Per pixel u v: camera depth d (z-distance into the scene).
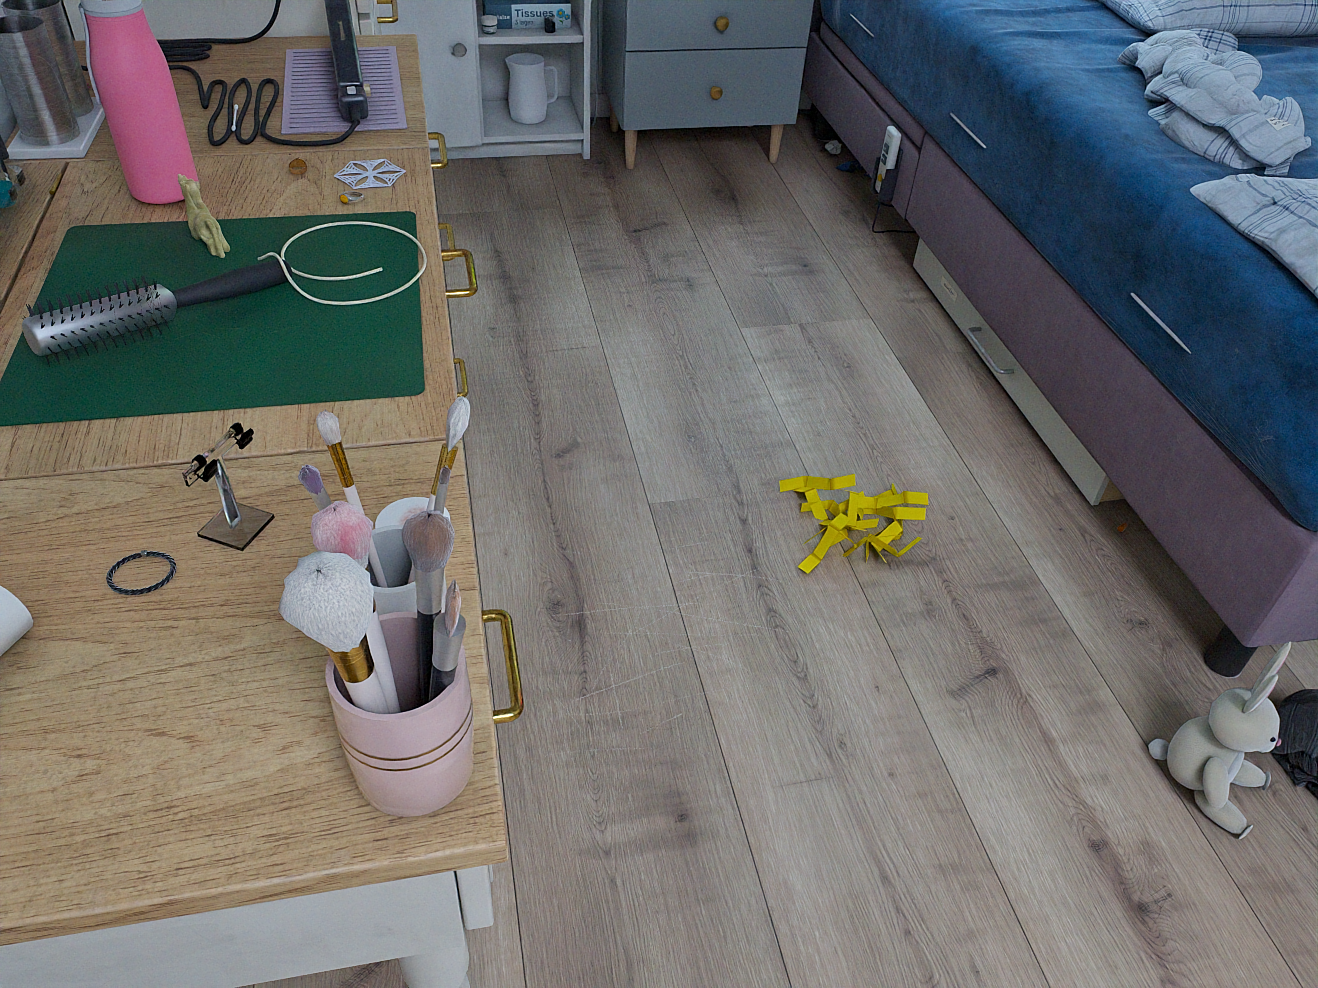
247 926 0.614
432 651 0.575
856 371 2.272
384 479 0.815
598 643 1.675
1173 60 1.910
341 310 0.984
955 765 1.539
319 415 0.587
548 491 1.936
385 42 1.505
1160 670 1.693
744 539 1.868
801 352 2.315
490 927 1.325
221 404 0.871
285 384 0.895
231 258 1.043
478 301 2.402
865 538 1.841
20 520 0.762
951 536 1.901
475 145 2.866
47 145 1.182
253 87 1.362
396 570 0.679
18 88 1.138
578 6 2.790
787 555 1.844
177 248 1.052
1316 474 1.381
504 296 2.423
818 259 2.625
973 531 1.914
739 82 2.796
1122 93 1.962
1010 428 2.149
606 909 1.350
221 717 0.646
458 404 0.612
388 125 1.290
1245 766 1.520
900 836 1.449
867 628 1.727
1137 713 1.626
